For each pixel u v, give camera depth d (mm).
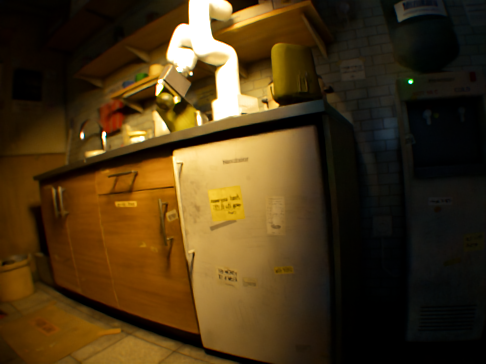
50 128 2175
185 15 1323
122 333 1192
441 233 777
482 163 739
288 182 760
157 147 1004
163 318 1102
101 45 1963
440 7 696
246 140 804
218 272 911
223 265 898
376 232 1152
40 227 2064
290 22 962
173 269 1026
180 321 1053
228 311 915
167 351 1044
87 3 1557
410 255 840
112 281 1254
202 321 980
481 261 714
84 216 1305
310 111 686
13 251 1814
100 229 1240
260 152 788
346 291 835
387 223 1125
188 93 1582
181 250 992
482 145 734
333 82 1194
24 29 1819
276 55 775
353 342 966
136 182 1066
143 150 1028
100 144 2057
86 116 2132
